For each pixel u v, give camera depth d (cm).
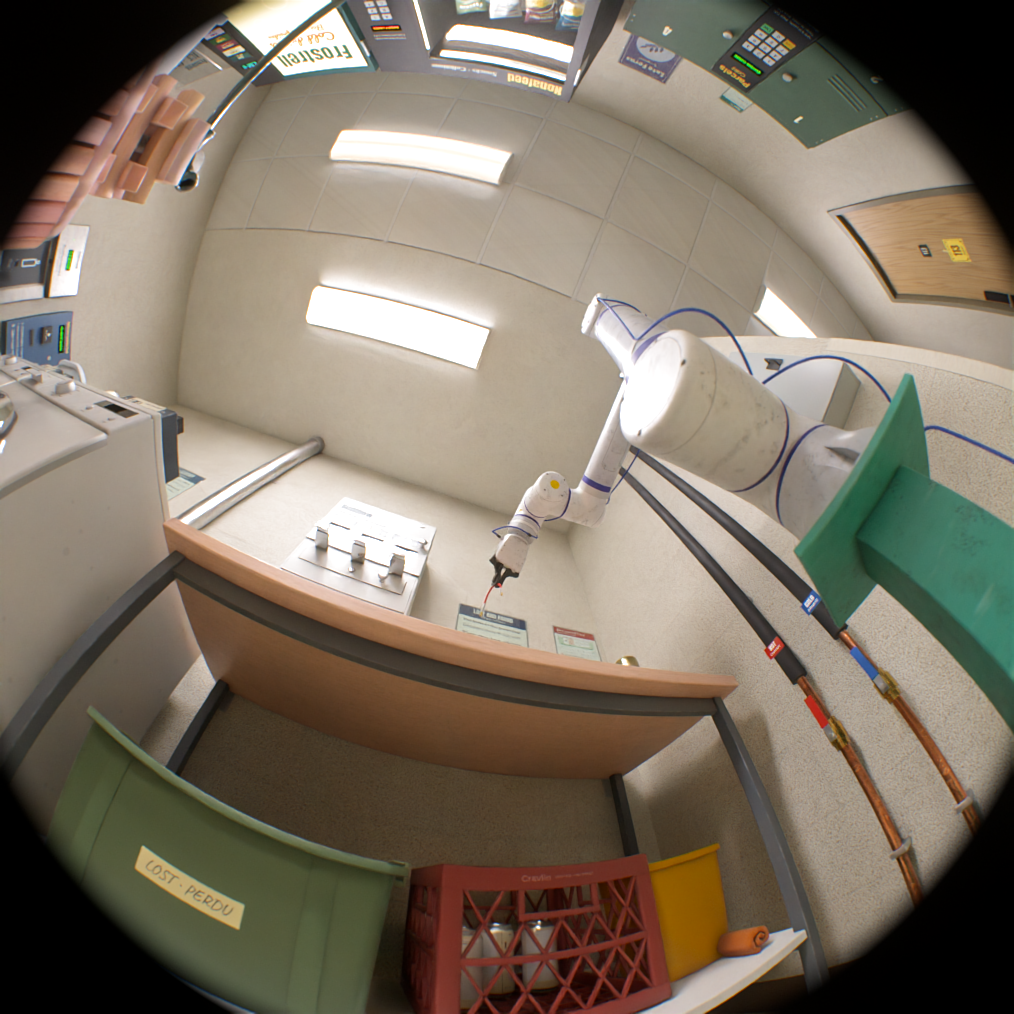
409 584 105.3
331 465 198.6
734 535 81.3
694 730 73.1
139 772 14.4
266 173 111.3
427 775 67.5
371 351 180.9
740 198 125.5
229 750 48.0
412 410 198.6
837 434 24.5
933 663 20.2
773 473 31.7
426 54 42.2
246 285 150.7
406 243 151.7
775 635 57.7
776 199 106.5
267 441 192.1
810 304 154.6
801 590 54.0
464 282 164.8
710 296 163.2
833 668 42.5
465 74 54.9
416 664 47.2
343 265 154.5
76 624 19.6
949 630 9.1
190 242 116.6
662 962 12.2
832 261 120.6
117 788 10.5
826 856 18.7
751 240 140.1
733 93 47.1
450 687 46.8
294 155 108.7
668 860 31.9
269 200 123.4
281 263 147.9
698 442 30.9
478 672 50.3
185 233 107.0
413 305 169.8
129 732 27.5
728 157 96.8
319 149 110.3
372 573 102.0
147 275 96.7
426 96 98.2
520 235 151.9
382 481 206.3
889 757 20.5
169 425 38.6
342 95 87.6
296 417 196.5
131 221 58.4
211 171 88.9
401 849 47.0
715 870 29.4
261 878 14.0
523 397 196.6
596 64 63.9
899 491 16.7
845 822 20.6
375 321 166.6
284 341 172.7
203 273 138.9
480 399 196.7
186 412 177.6
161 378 154.2
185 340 160.1
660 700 55.9
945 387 23.6
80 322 61.2
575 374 190.2
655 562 125.4
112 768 11.7
